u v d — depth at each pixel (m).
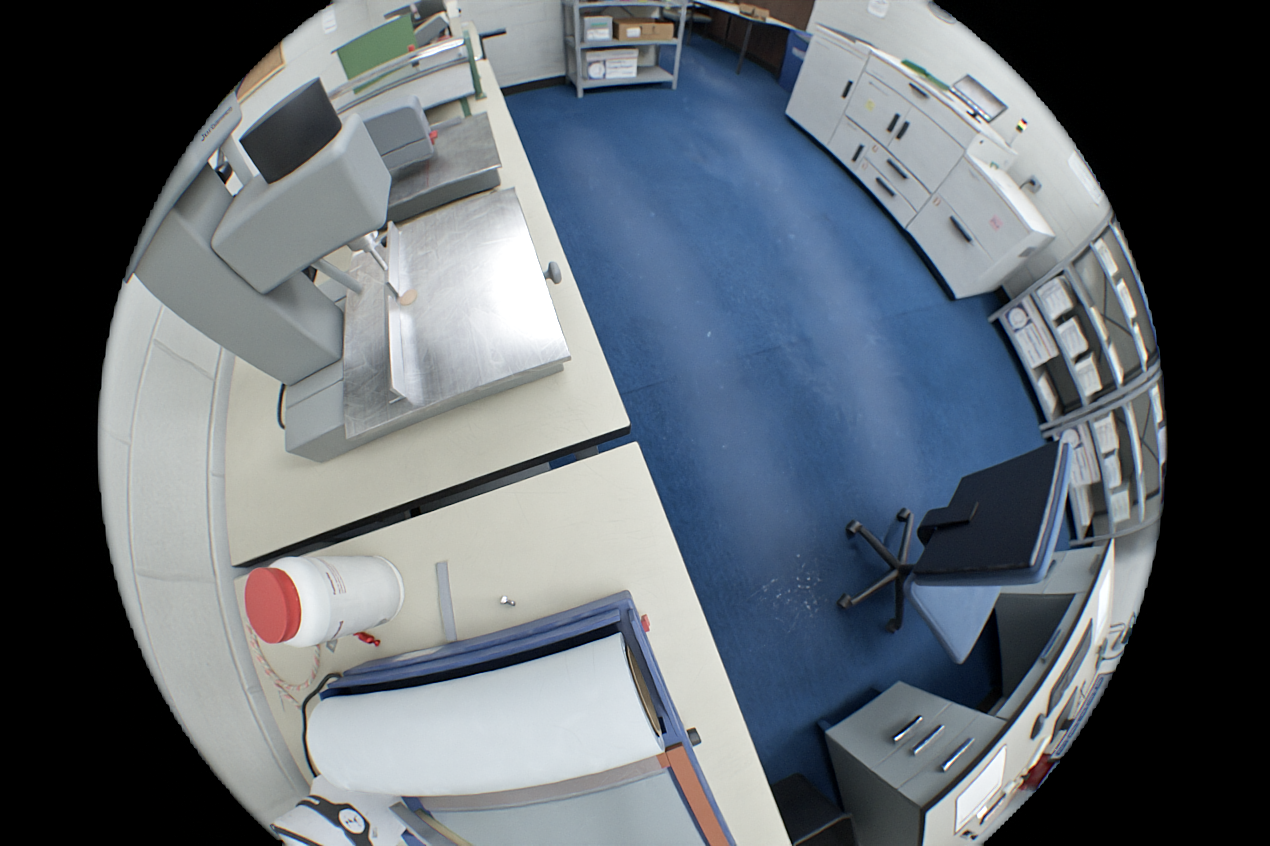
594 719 0.203
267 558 0.386
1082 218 0.686
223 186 0.130
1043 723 0.340
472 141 0.508
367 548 0.385
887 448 1.377
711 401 1.393
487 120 0.535
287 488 0.396
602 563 0.399
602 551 0.403
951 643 0.729
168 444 0.265
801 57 1.989
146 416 0.210
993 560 0.504
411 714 0.206
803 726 1.046
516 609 0.379
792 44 1.941
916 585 0.781
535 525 0.407
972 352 1.587
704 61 2.596
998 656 1.090
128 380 0.153
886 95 1.246
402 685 0.286
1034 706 0.399
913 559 1.242
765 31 2.245
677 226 1.665
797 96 1.894
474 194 0.565
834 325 1.541
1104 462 0.955
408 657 0.309
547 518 0.410
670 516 1.263
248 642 0.318
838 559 1.237
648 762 0.273
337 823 0.158
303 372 0.343
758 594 1.194
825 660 1.124
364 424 0.332
